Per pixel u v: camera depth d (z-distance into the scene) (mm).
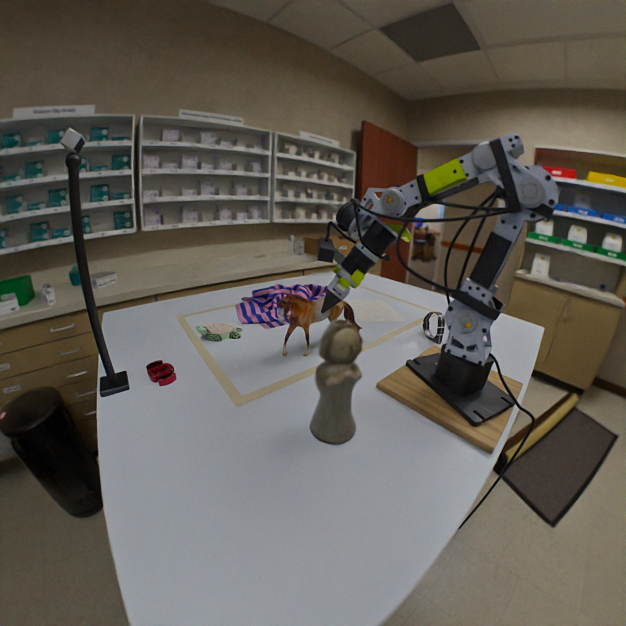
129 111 1023
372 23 1221
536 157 1695
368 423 395
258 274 1367
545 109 1491
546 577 517
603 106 1101
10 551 441
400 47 1453
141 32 853
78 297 862
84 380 901
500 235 334
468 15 928
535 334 717
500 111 1811
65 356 825
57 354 798
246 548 204
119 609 443
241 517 238
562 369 1627
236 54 1251
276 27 1314
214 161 1449
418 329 745
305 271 1601
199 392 446
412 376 496
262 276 1407
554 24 723
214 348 601
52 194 878
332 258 488
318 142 1766
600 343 1359
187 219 1422
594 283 1570
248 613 141
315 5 1074
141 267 1355
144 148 1131
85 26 655
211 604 143
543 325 1727
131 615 114
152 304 858
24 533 535
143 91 1023
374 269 2079
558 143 1519
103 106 921
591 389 1610
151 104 1084
